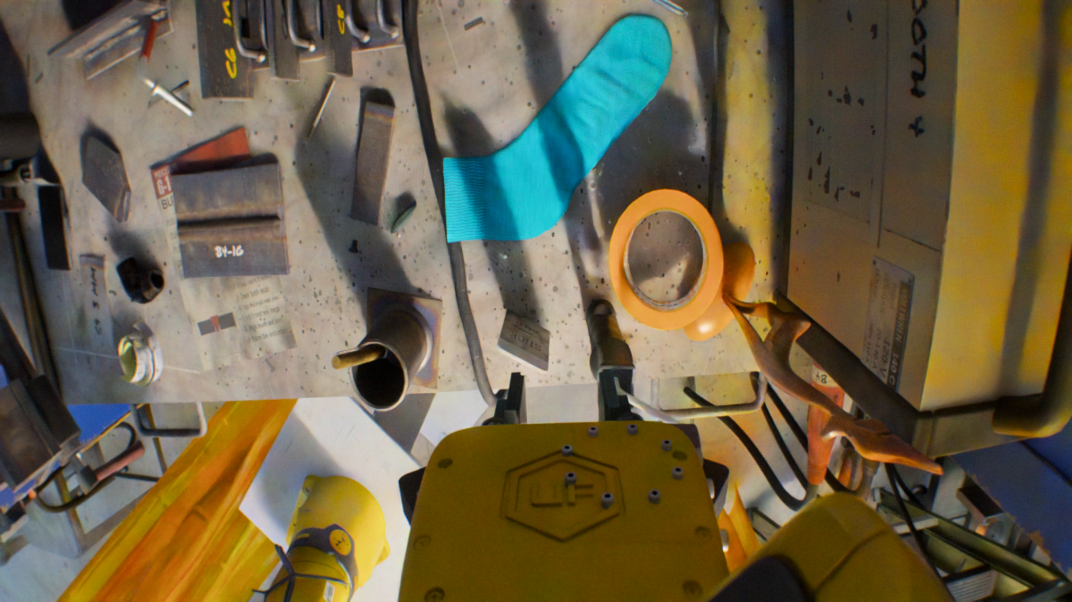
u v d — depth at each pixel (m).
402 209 0.489
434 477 0.164
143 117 0.454
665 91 0.455
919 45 0.243
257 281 0.507
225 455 1.633
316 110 0.459
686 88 0.453
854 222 0.340
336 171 0.477
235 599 1.845
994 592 1.005
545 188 0.480
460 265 0.491
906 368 0.287
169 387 0.550
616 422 0.188
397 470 0.795
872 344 0.325
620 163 0.475
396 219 0.487
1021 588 0.910
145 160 0.468
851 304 0.355
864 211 0.328
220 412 1.582
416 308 0.513
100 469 0.395
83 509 1.751
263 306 0.515
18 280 0.485
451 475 0.164
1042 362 0.263
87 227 0.489
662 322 0.472
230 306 0.515
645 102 0.456
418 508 0.153
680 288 0.510
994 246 0.242
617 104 0.457
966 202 0.235
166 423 1.602
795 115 0.424
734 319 0.519
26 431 0.321
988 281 0.248
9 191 0.459
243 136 0.462
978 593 1.010
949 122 0.227
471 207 0.485
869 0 0.286
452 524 0.143
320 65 0.446
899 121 0.274
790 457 0.821
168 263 0.503
